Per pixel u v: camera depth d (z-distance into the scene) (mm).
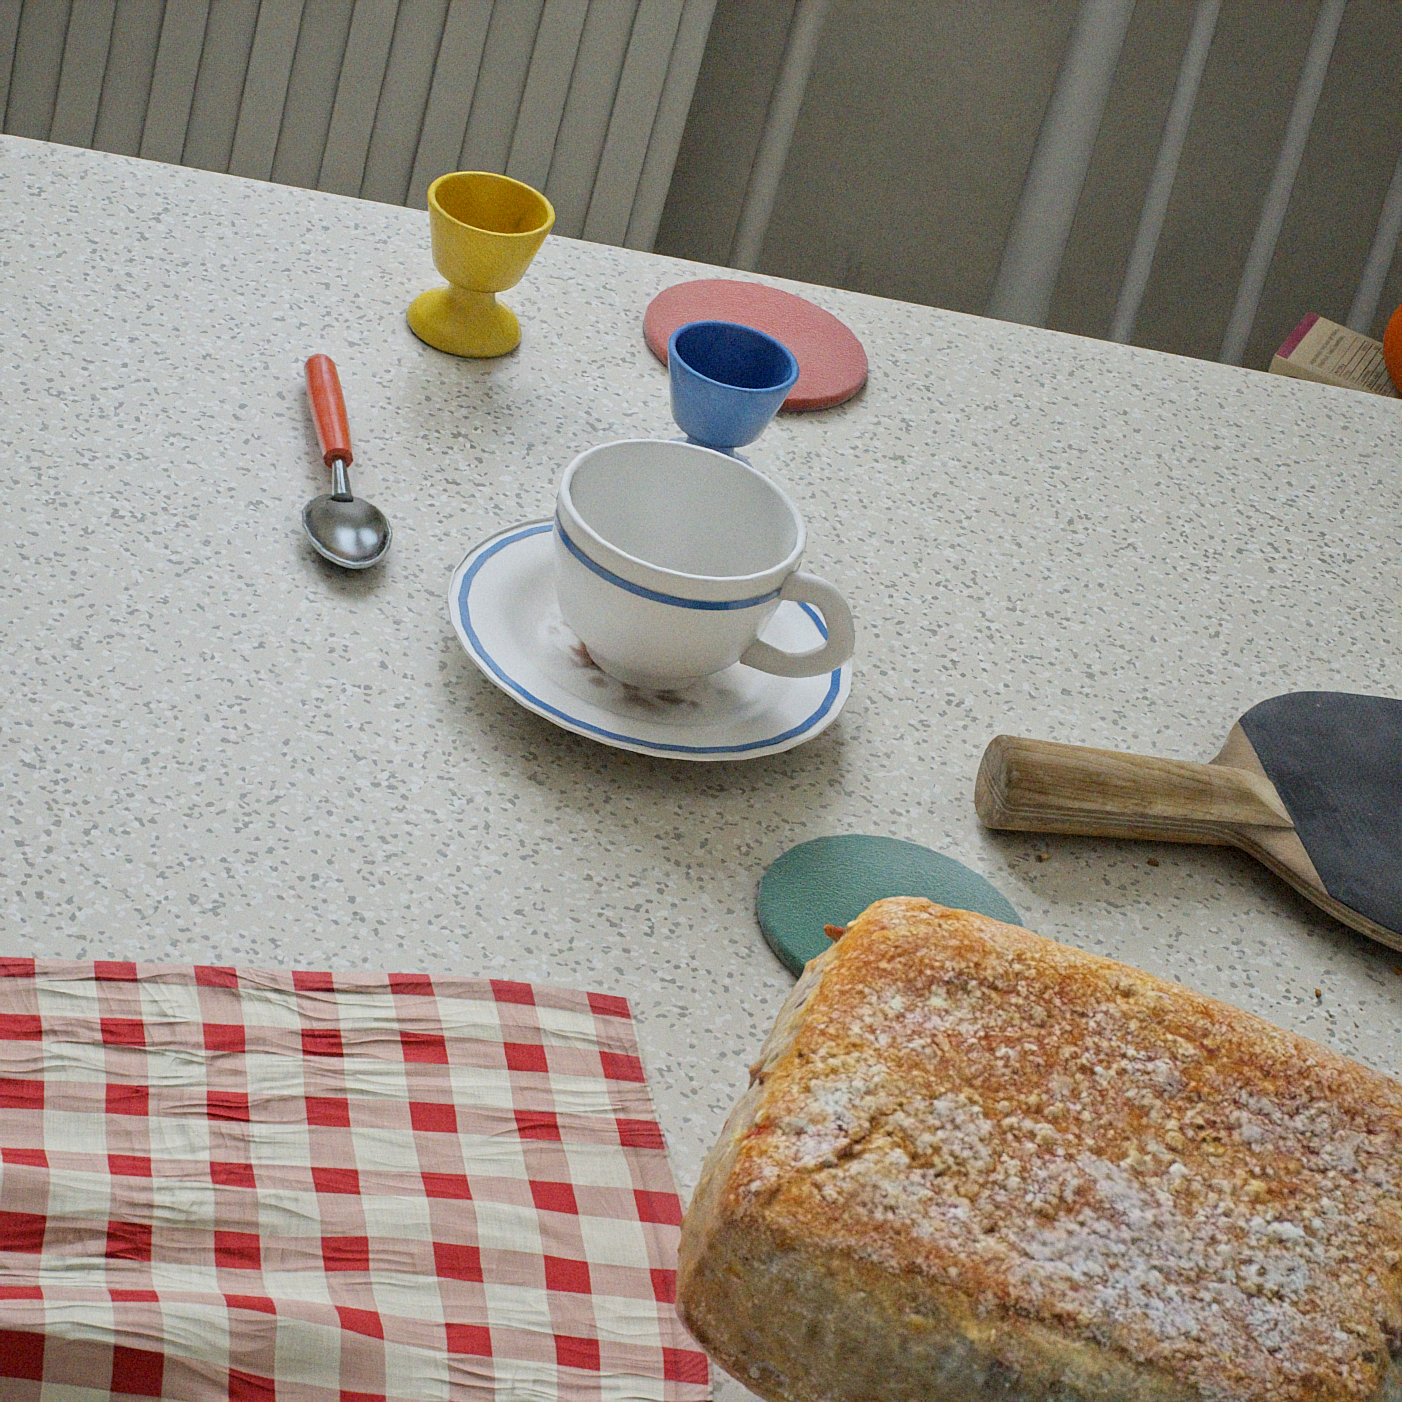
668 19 2148
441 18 2148
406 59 2161
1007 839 1329
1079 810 1319
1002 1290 998
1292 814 1352
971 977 1075
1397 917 1317
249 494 1393
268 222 1552
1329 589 1511
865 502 1483
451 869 1247
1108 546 1498
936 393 1563
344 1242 1095
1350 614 1499
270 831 1241
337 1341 1056
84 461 1386
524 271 1495
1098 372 1608
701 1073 1194
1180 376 1621
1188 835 1337
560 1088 1173
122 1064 1136
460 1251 1104
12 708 1261
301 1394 1045
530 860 1260
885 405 1546
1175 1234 1021
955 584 1451
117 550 1346
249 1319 1050
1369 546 1544
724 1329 1013
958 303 2368
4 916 1178
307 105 2175
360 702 1307
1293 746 1389
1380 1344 1008
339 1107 1143
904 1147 1027
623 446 1344
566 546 1306
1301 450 1595
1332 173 2323
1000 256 2350
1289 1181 1042
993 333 1614
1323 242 2350
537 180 2202
